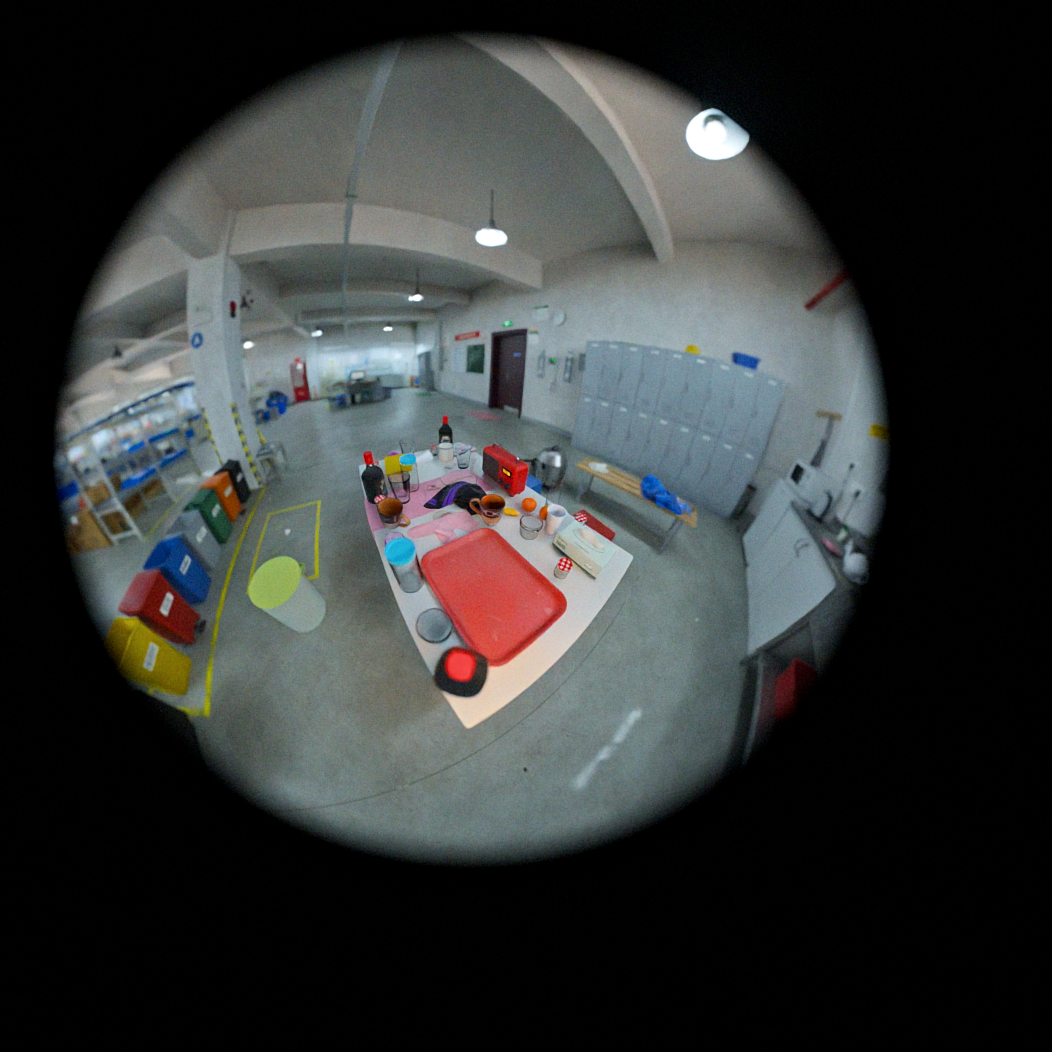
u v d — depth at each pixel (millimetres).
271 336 5569
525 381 4336
